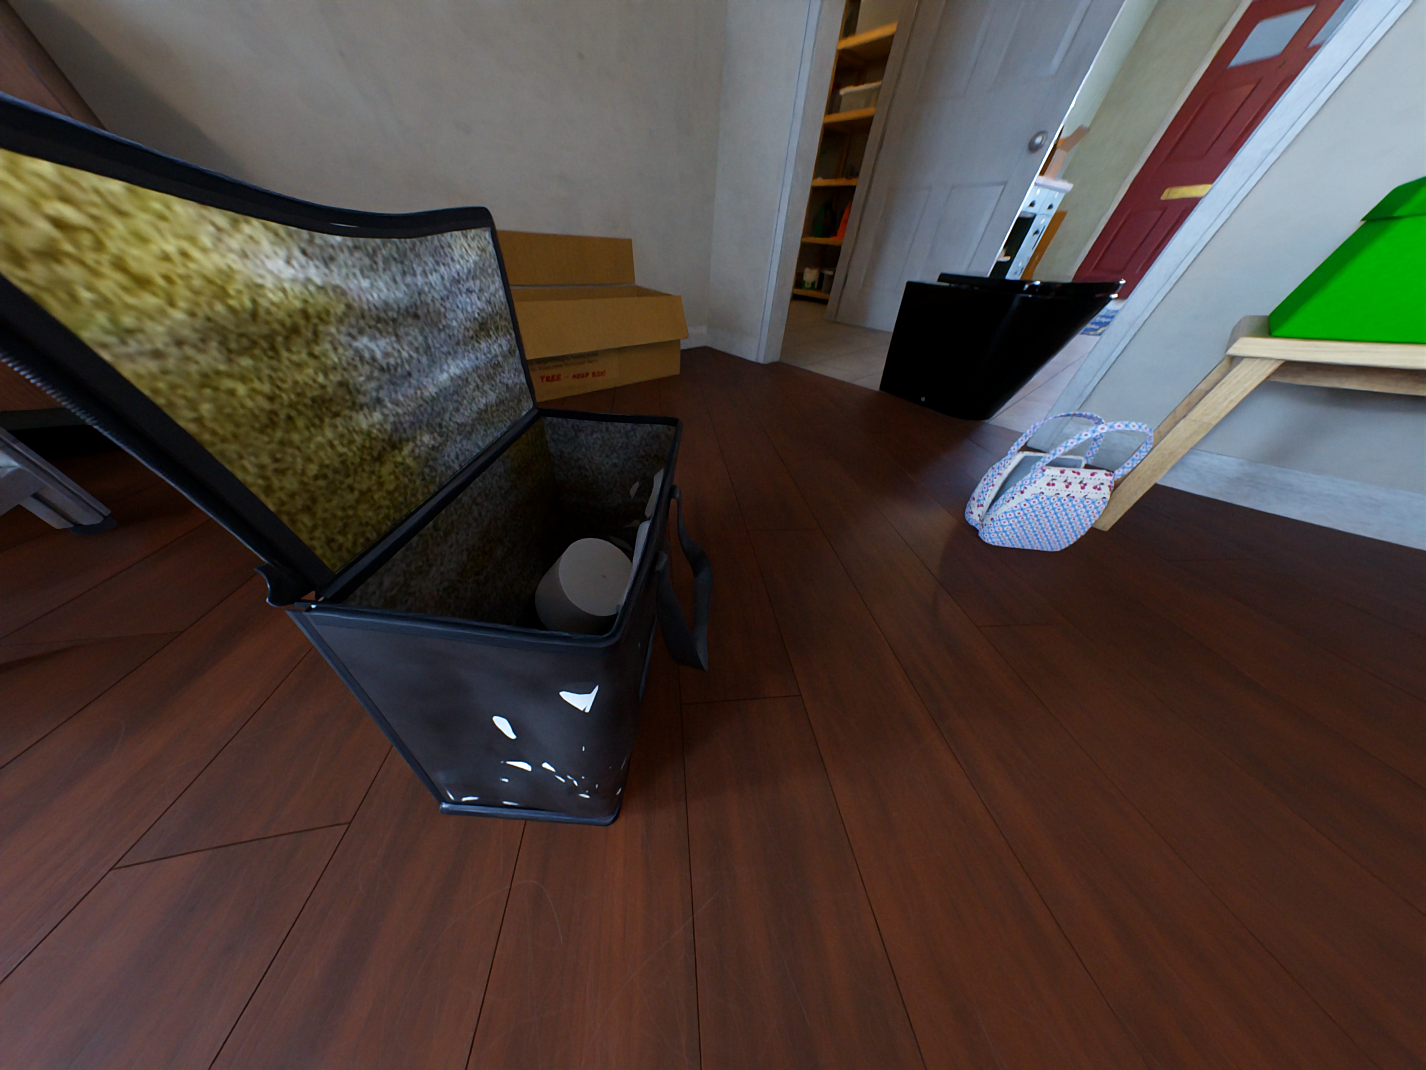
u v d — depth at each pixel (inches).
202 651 23.68
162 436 7.98
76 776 19.08
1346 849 19.73
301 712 21.07
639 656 16.14
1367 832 20.38
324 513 10.90
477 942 14.99
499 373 18.65
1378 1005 16.28
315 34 41.55
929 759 20.64
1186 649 27.70
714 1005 14.12
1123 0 73.01
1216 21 159.43
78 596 26.55
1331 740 23.65
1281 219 37.32
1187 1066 14.48
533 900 15.80
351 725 20.59
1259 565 35.50
